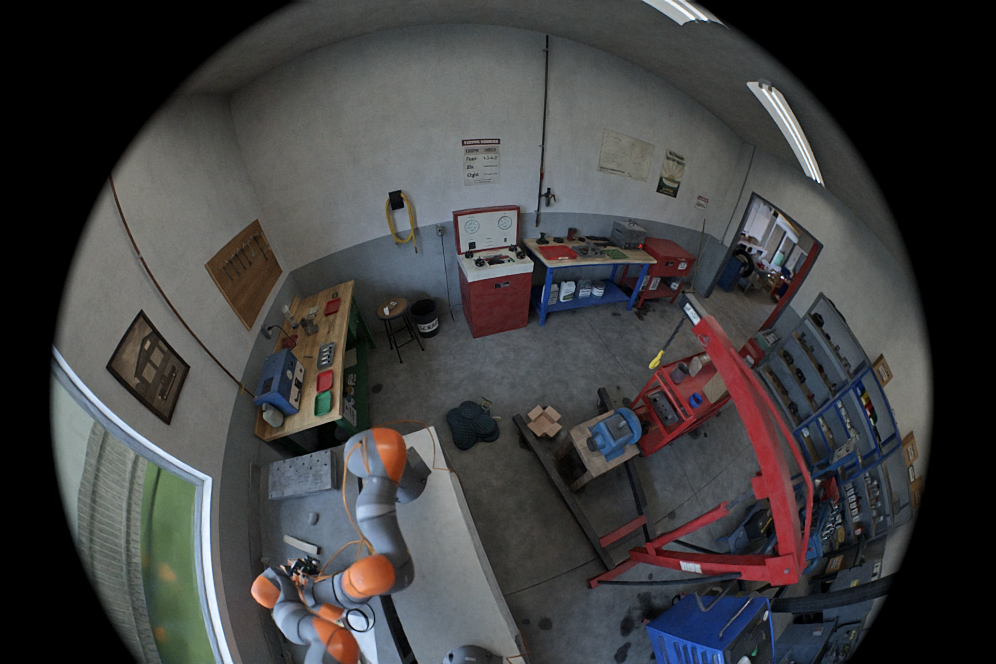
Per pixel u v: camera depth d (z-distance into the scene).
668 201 2.285
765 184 1.258
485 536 1.759
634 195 2.201
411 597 0.846
